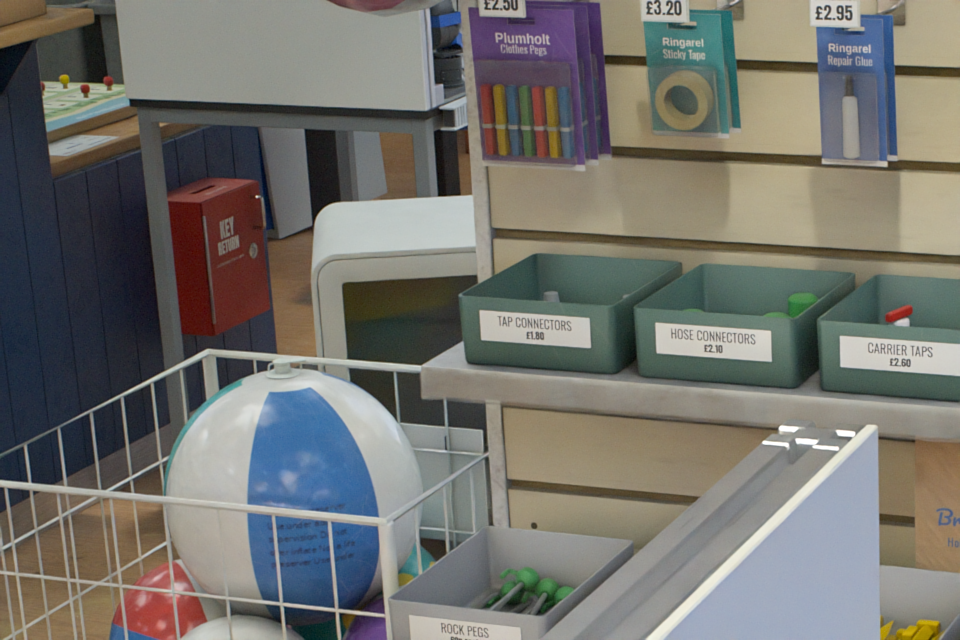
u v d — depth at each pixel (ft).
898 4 9.078
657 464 10.005
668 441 9.956
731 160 9.537
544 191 9.784
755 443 9.836
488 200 9.868
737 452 9.874
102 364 18.747
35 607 16.942
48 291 18.058
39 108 17.764
